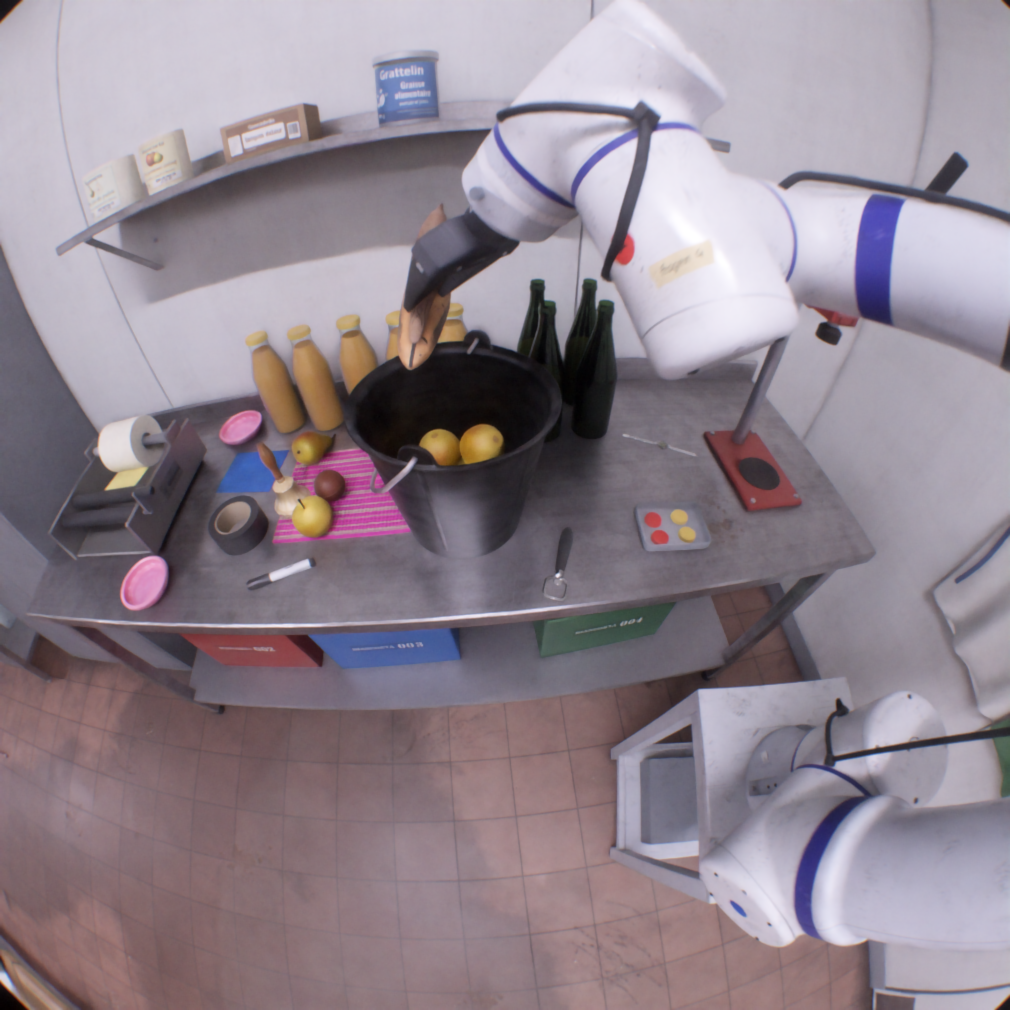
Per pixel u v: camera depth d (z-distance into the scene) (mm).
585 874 977
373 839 1043
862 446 1049
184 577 669
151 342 801
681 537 720
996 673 534
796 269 218
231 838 973
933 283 151
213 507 787
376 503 787
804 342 1019
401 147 612
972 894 70
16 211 386
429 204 708
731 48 452
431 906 908
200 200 593
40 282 560
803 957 643
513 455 488
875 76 402
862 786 298
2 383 548
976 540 648
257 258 724
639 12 125
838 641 1175
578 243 802
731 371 1069
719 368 1060
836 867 202
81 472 879
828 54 402
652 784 964
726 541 722
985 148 310
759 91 517
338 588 667
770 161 639
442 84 527
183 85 392
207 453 907
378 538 736
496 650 1298
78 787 926
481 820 1101
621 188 189
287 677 1213
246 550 708
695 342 198
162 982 469
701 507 777
